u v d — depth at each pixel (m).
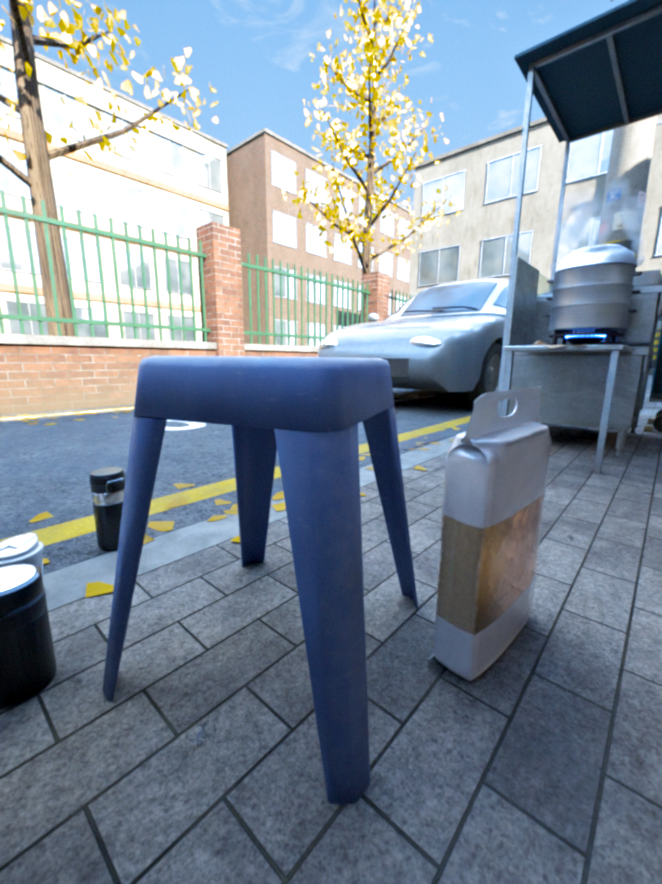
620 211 3.308
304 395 0.386
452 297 4.359
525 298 2.207
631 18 1.608
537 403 0.650
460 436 0.519
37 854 0.356
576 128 2.382
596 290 1.859
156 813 0.389
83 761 0.439
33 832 0.373
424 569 0.846
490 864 0.352
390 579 0.806
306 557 0.395
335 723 0.396
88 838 0.369
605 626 0.670
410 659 0.592
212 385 0.426
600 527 1.067
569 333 1.959
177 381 0.444
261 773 0.428
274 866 0.350
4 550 0.700
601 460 1.556
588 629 0.662
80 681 0.546
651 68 1.888
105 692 0.523
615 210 3.335
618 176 3.294
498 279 4.388
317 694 0.399
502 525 0.522
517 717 0.498
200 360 0.433
